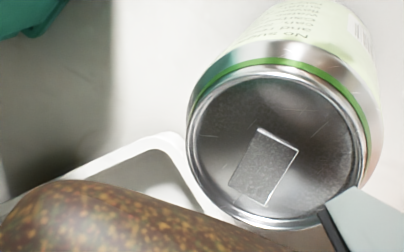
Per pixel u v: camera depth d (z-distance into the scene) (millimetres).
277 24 154
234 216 146
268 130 132
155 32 262
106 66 283
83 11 272
